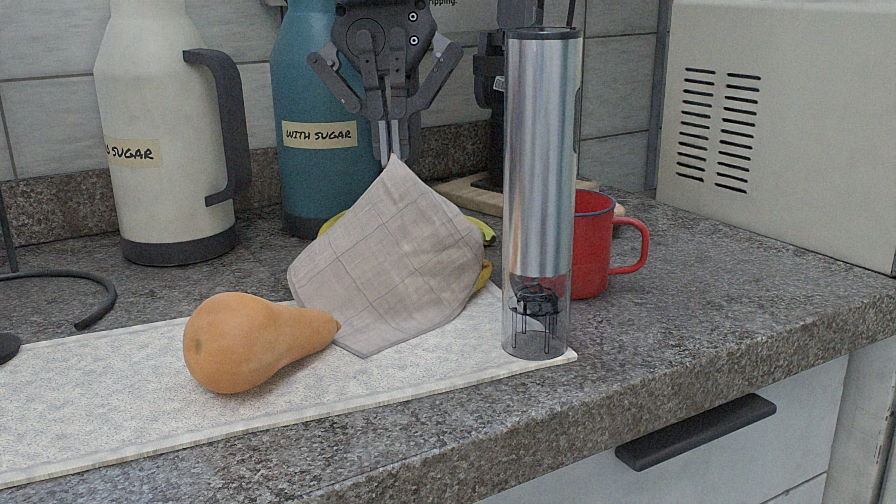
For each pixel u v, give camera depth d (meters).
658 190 0.983
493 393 0.523
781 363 0.621
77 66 0.802
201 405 0.507
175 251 0.746
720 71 0.868
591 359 0.566
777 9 0.794
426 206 0.605
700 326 0.615
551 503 0.584
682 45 0.906
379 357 0.566
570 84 0.493
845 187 0.769
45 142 0.807
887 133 0.723
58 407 0.508
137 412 0.501
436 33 0.609
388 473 0.448
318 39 0.754
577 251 0.648
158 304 0.670
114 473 0.446
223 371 0.486
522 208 0.520
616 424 0.539
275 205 0.945
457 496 0.481
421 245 0.608
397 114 0.614
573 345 0.587
